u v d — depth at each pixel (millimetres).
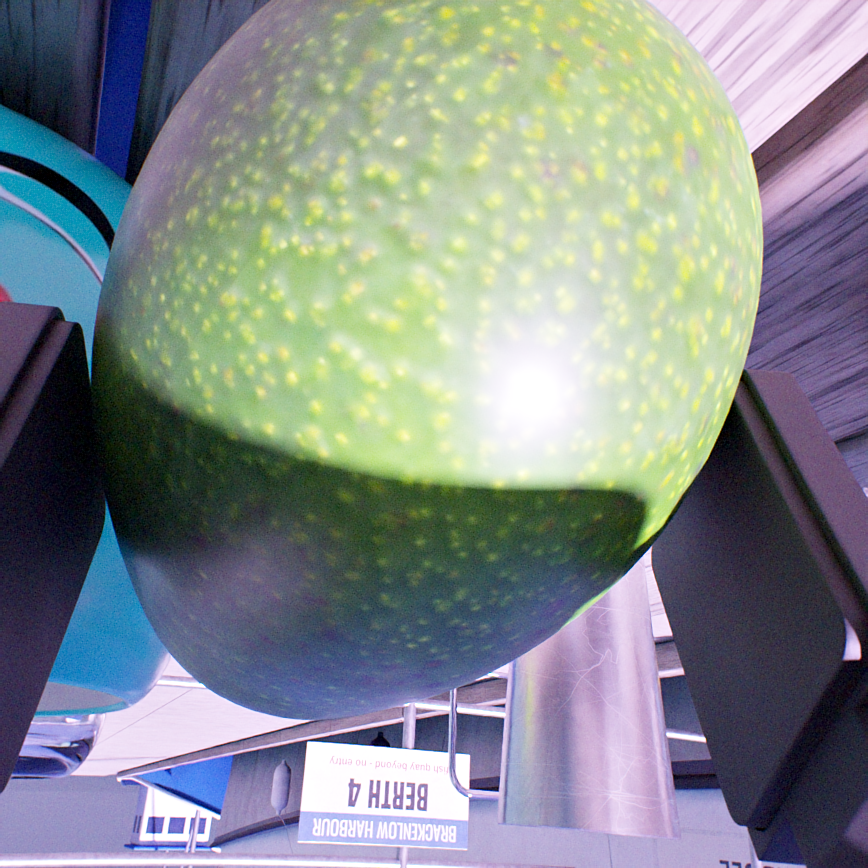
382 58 76
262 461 78
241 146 79
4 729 88
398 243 72
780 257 223
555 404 75
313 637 89
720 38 164
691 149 79
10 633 86
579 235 73
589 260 73
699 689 105
